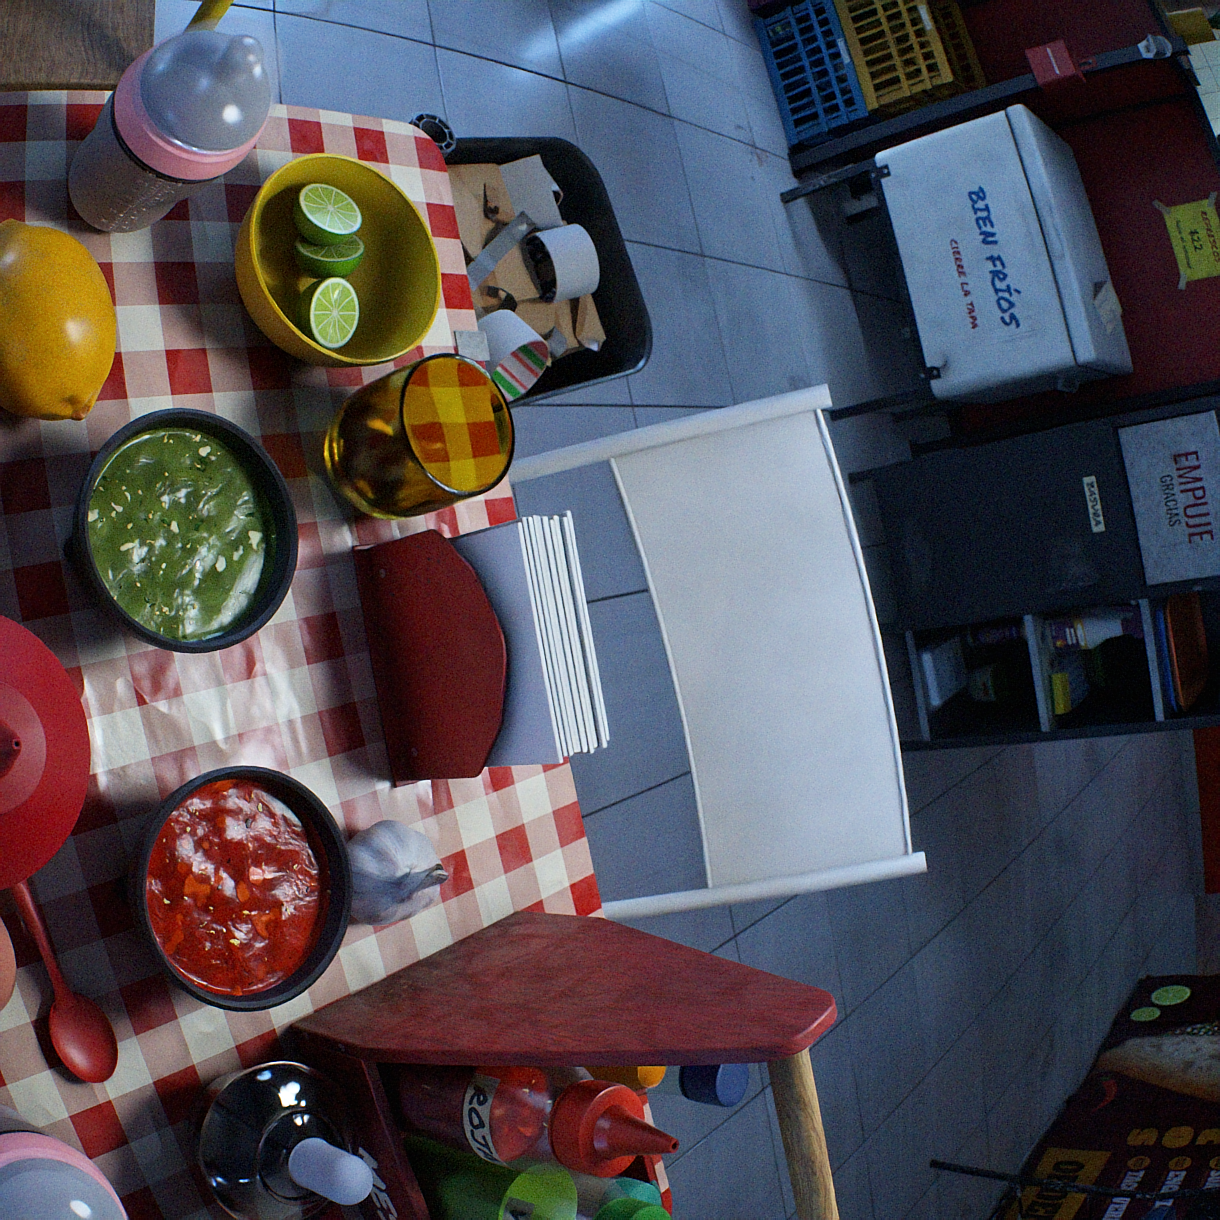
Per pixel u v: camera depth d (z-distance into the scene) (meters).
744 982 0.459
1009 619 2.728
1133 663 2.618
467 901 0.611
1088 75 2.053
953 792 2.828
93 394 0.427
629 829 1.823
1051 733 2.339
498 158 1.102
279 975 0.459
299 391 0.561
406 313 0.584
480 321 0.993
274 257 0.550
